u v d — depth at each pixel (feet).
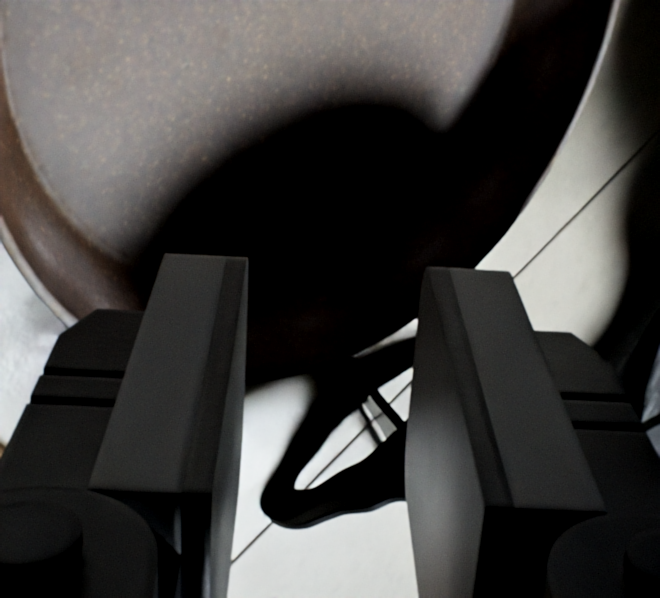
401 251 1.020
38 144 0.779
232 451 0.272
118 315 0.293
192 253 0.907
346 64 0.917
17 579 0.166
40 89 0.761
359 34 0.911
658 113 1.254
